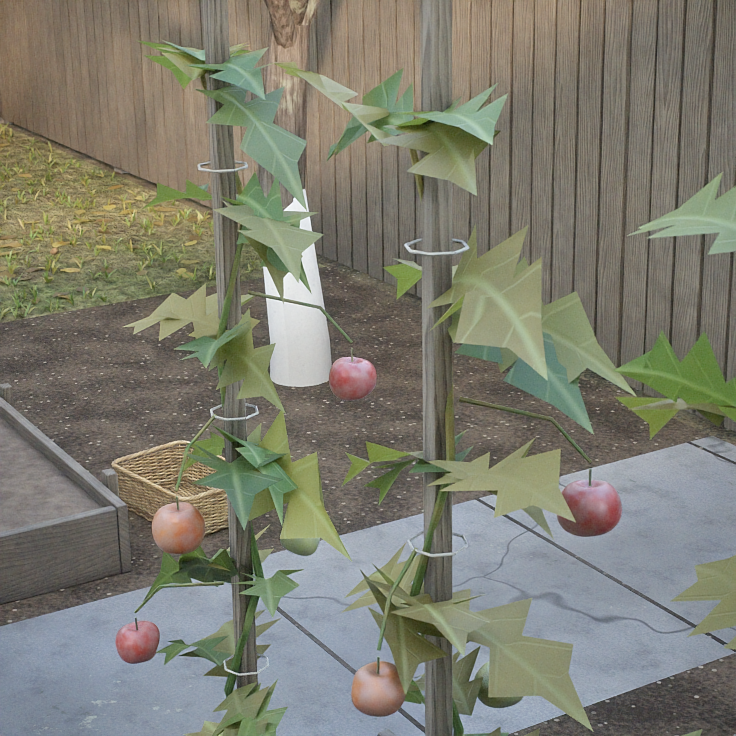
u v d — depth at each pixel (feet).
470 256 5.687
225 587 12.628
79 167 28.222
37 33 29.685
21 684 11.255
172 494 13.335
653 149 15.522
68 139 29.283
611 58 15.807
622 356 16.540
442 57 5.417
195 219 24.204
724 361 15.220
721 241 4.139
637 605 12.222
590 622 11.977
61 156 29.188
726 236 4.157
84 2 27.417
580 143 16.468
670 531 13.473
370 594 6.381
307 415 16.251
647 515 13.789
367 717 10.763
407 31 18.889
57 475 13.570
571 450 15.232
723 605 4.813
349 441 15.551
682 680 11.152
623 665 11.363
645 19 15.305
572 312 5.622
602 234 16.429
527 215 17.517
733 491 14.245
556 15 16.467
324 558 13.094
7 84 31.659
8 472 13.629
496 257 5.553
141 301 20.234
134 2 25.606
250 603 7.685
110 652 11.668
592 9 15.920
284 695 11.052
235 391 7.348
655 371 4.796
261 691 7.615
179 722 10.743
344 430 15.834
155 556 13.184
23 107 31.100
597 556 13.042
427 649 5.741
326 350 17.151
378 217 20.258
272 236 6.683
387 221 20.083
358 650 11.633
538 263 5.344
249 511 6.965
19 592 12.451
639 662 11.399
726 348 15.187
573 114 16.484
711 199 4.377
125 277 21.319
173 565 7.946
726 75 14.496
